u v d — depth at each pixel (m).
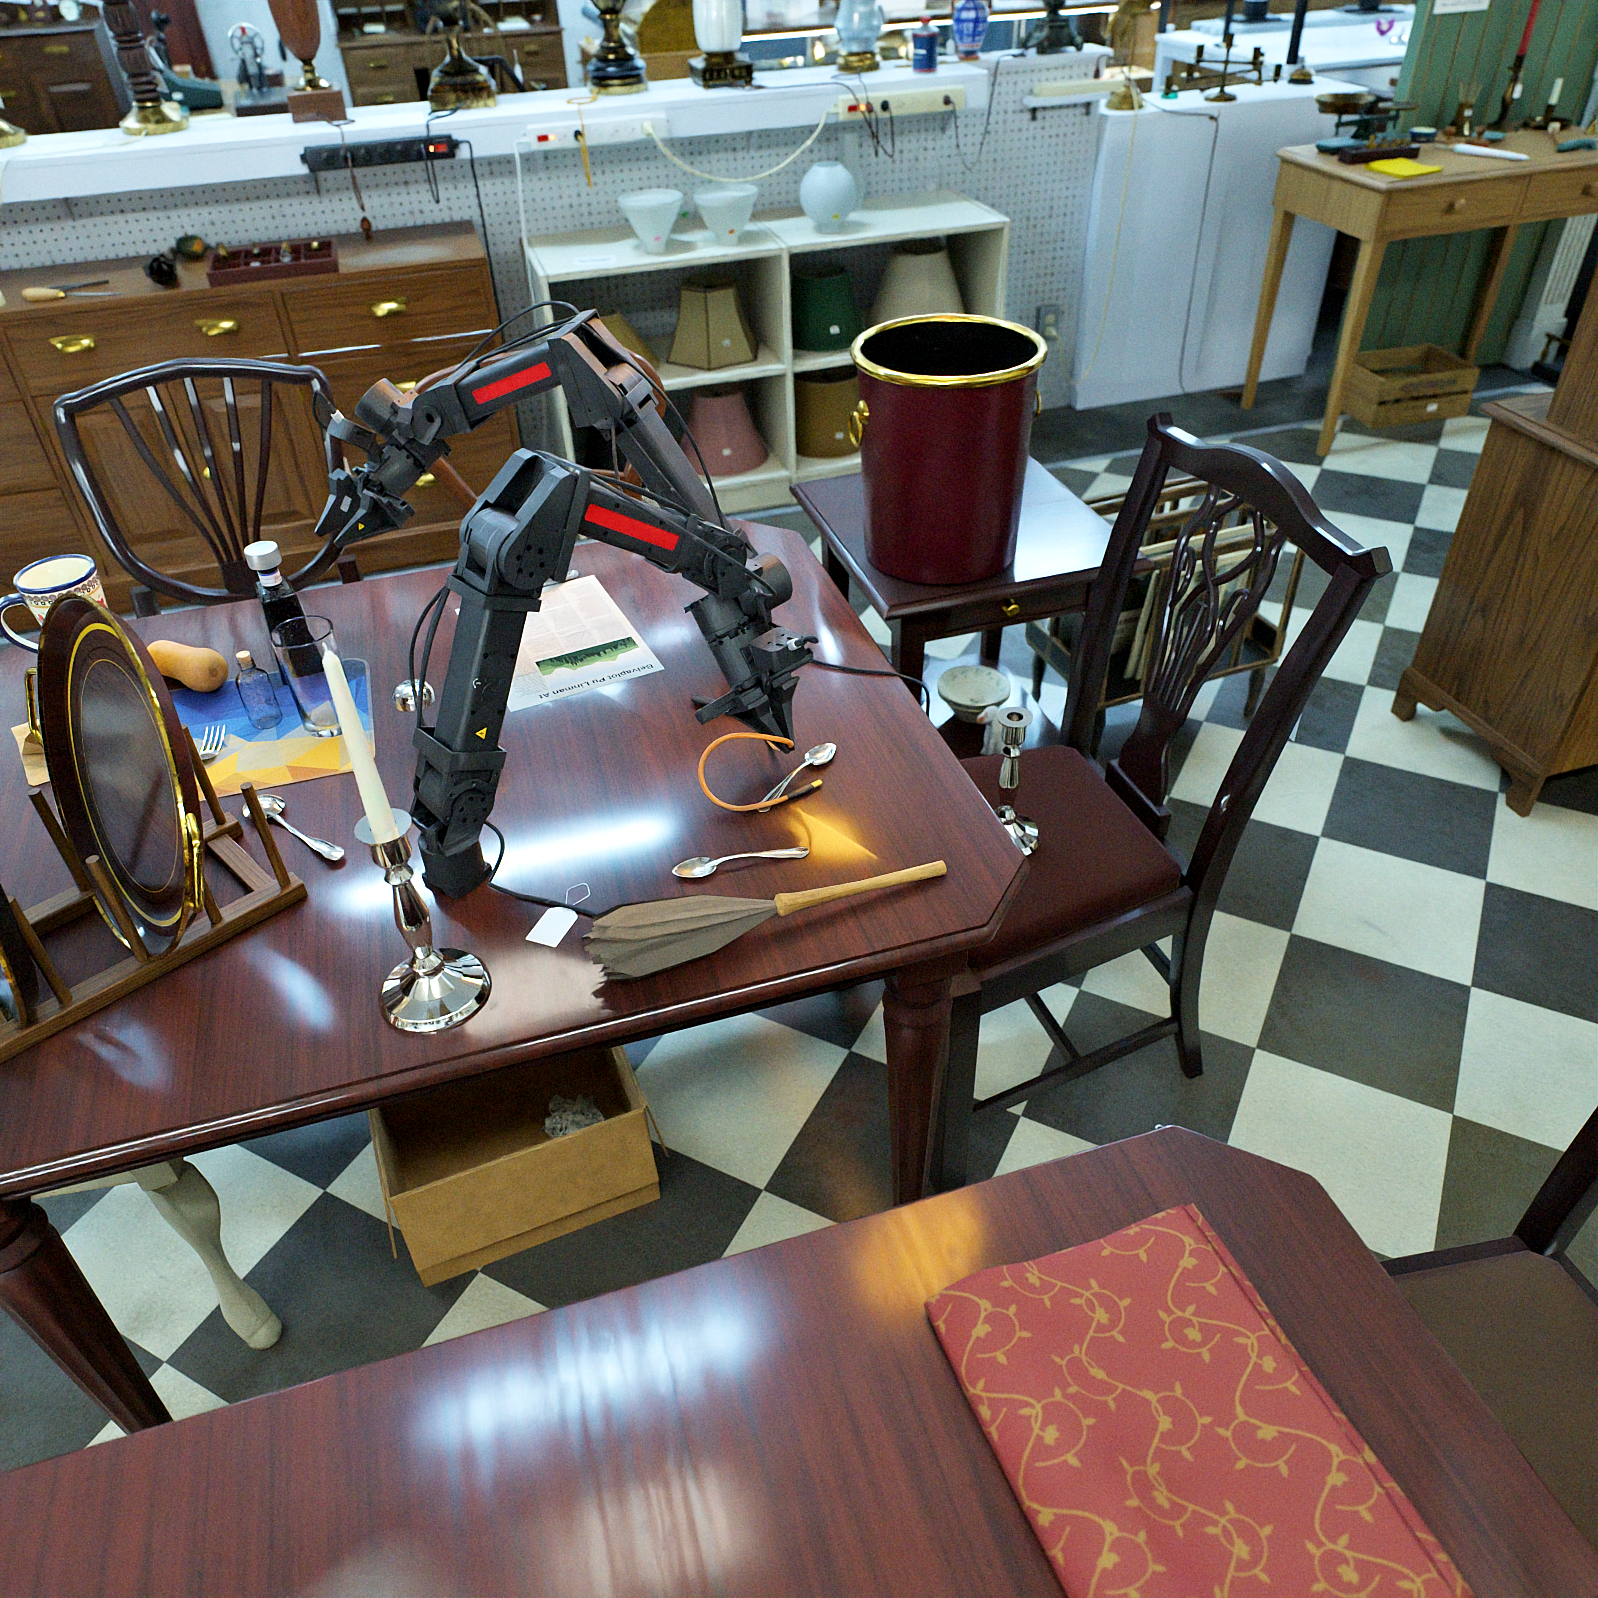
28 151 2.961
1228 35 3.725
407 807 1.423
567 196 3.445
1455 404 4.080
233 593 2.216
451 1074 1.134
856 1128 1.969
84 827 1.317
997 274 3.545
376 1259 1.816
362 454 3.300
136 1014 1.185
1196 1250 0.949
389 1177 1.706
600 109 3.179
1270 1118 1.958
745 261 3.677
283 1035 1.158
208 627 1.764
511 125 3.141
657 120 3.205
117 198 3.138
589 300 3.628
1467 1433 0.843
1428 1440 0.840
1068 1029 2.113
